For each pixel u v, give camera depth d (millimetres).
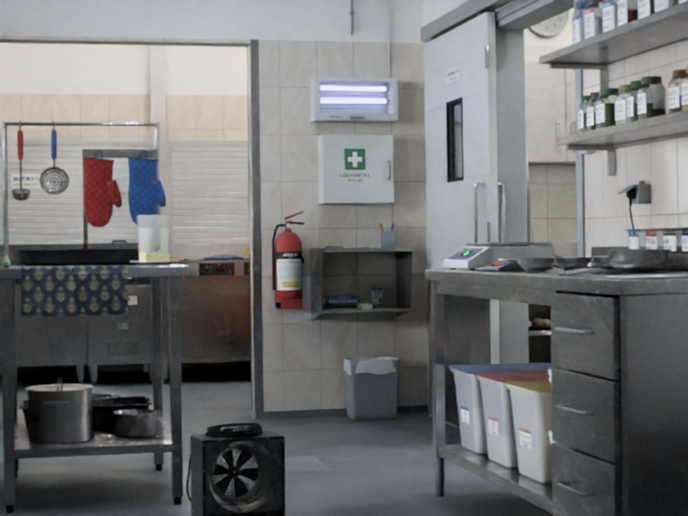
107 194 5810
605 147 5234
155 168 5862
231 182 10364
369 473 5769
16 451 4980
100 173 5805
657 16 4272
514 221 6637
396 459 6135
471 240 6808
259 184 7617
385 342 7783
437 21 7283
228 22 7580
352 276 7739
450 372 7182
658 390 3554
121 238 10184
